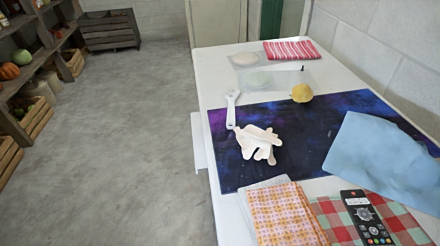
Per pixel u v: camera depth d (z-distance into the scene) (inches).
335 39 44.12
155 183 61.48
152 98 92.37
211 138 25.78
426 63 27.51
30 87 84.79
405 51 30.00
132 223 53.43
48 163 68.97
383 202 18.99
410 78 29.85
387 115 27.09
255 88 33.08
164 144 72.37
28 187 62.74
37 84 86.19
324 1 45.89
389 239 16.14
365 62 37.26
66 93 98.89
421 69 28.24
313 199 19.52
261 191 19.29
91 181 63.11
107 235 51.64
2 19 72.84
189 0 96.19
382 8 32.60
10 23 79.45
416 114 29.71
